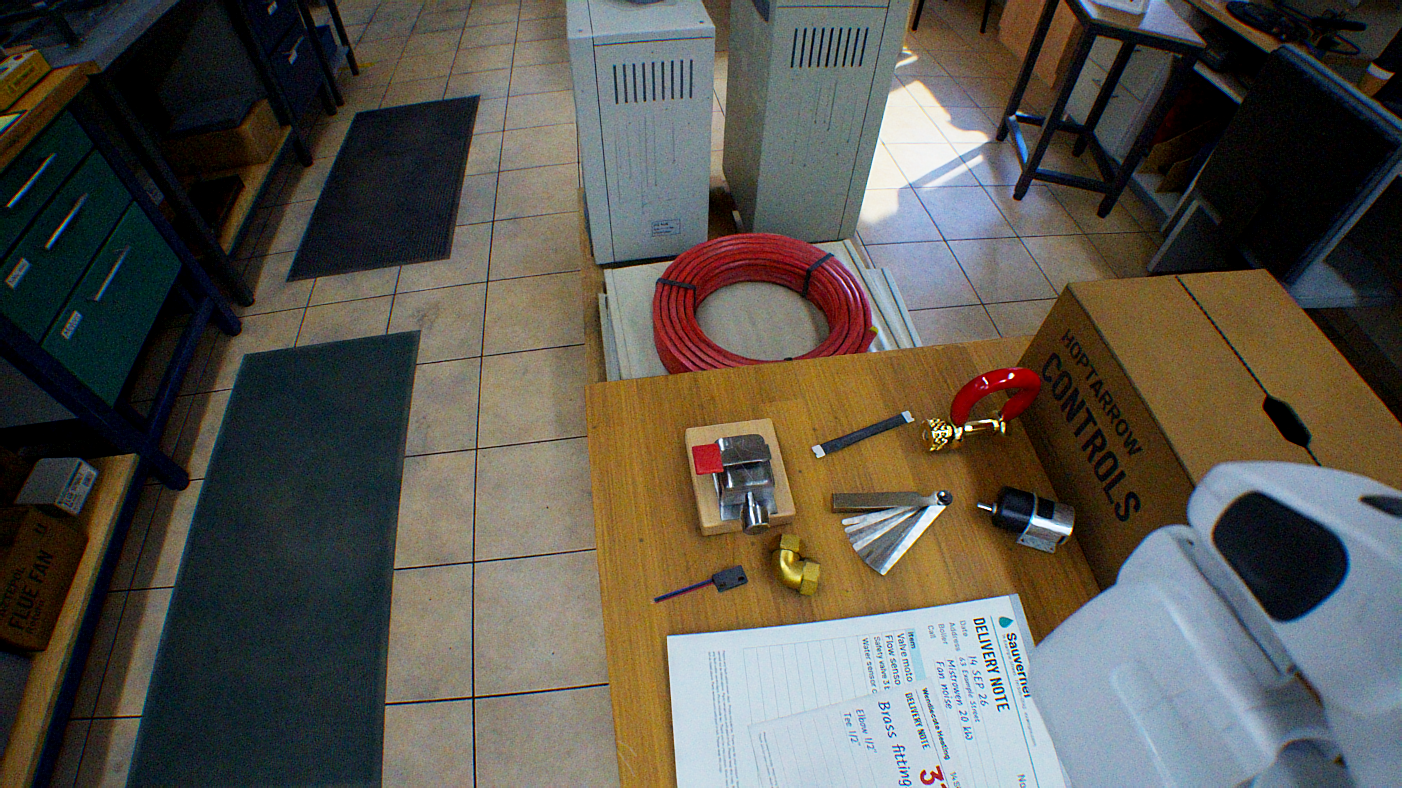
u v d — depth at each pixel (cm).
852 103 136.8
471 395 161.9
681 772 41.1
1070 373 51.4
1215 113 202.2
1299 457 39.7
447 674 119.9
